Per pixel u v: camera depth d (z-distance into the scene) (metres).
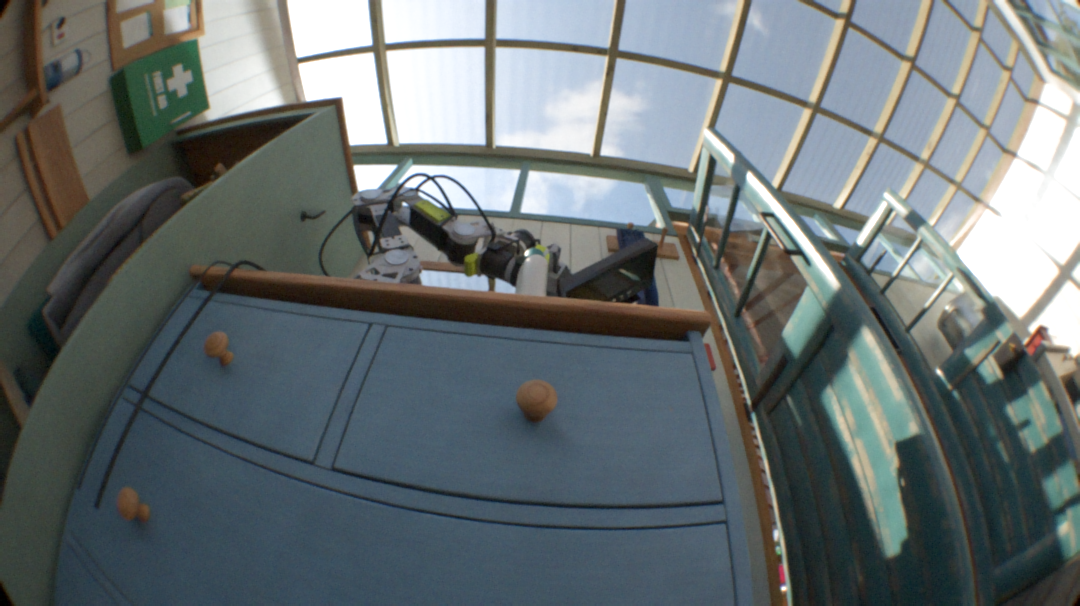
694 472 0.309
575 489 0.295
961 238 1.776
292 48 1.362
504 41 1.500
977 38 0.655
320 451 0.293
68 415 0.173
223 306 0.406
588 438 0.333
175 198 0.662
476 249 0.791
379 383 0.356
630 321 0.444
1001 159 1.174
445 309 0.448
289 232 0.750
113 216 0.513
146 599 0.115
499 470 0.304
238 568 0.188
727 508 0.283
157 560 0.154
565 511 0.282
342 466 0.285
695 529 0.268
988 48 0.665
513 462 0.311
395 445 0.309
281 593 0.186
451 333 0.420
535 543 0.258
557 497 0.289
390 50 1.516
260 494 0.246
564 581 0.235
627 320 0.443
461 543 0.252
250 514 0.229
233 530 0.212
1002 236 1.280
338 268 1.016
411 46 1.507
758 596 0.501
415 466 0.297
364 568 0.223
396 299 0.441
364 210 0.706
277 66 1.293
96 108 0.411
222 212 0.515
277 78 1.327
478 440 0.323
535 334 0.427
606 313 0.438
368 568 0.223
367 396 0.343
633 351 0.416
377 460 0.296
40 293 0.312
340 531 0.241
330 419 0.324
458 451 0.313
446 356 0.391
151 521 0.179
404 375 0.367
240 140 0.881
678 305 1.118
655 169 1.873
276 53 1.248
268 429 0.296
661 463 0.316
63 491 0.125
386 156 1.830
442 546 0.248
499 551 0.251
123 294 0.301
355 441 0.306
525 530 0.266
